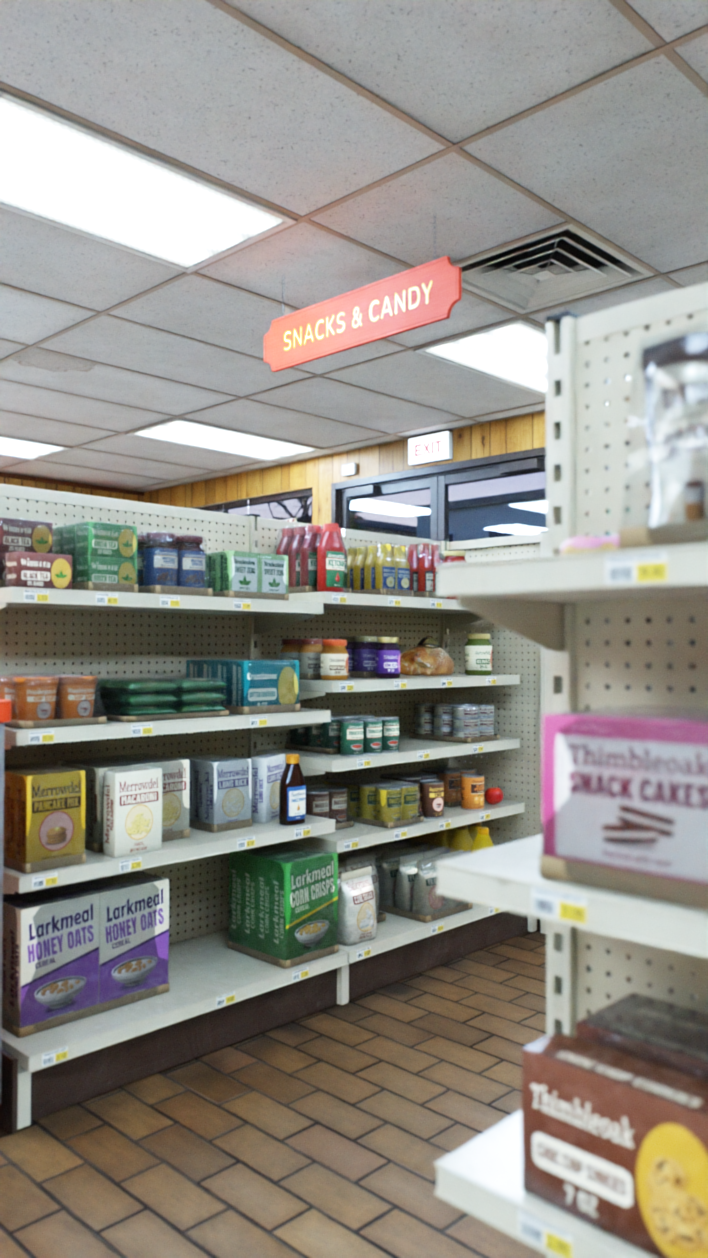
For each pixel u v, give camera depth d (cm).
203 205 287.6
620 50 214.0
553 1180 86.0
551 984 111.2
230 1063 218.4
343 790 275.3
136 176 269.9
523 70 221.5
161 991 221.4
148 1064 211.0
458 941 291.7
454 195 282.4
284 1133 187.1
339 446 637.2
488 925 303.0
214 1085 207.5
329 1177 171.7
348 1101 200.3
